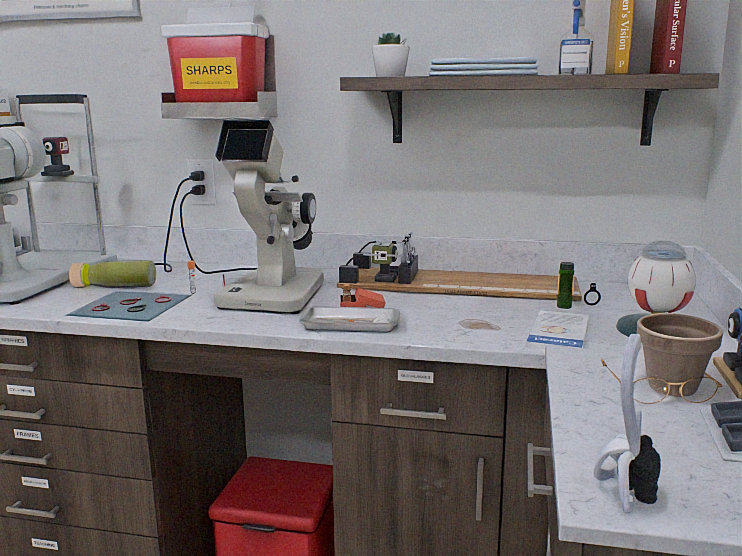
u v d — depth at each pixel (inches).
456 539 55.37
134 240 76.79
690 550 26.33
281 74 69.31
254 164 54.38
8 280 63.80
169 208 75.78
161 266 74.28
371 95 67.97
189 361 57.31
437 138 67.69
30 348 59.40
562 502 28.63
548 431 41.93
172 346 57.28
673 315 40.38
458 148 67.51
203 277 69.70
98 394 59.13
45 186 78.35
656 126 63.22
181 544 66.28
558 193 66.61
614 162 64.80
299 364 55.20
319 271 66.13
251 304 58.00
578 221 66.89
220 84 66.08
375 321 53.61
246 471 70.85
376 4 65.65
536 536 53.79
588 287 65.23
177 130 73.22
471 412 52.23
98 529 63.23
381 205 70.63
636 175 64.68
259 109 65.53
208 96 66.72
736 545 25.90
